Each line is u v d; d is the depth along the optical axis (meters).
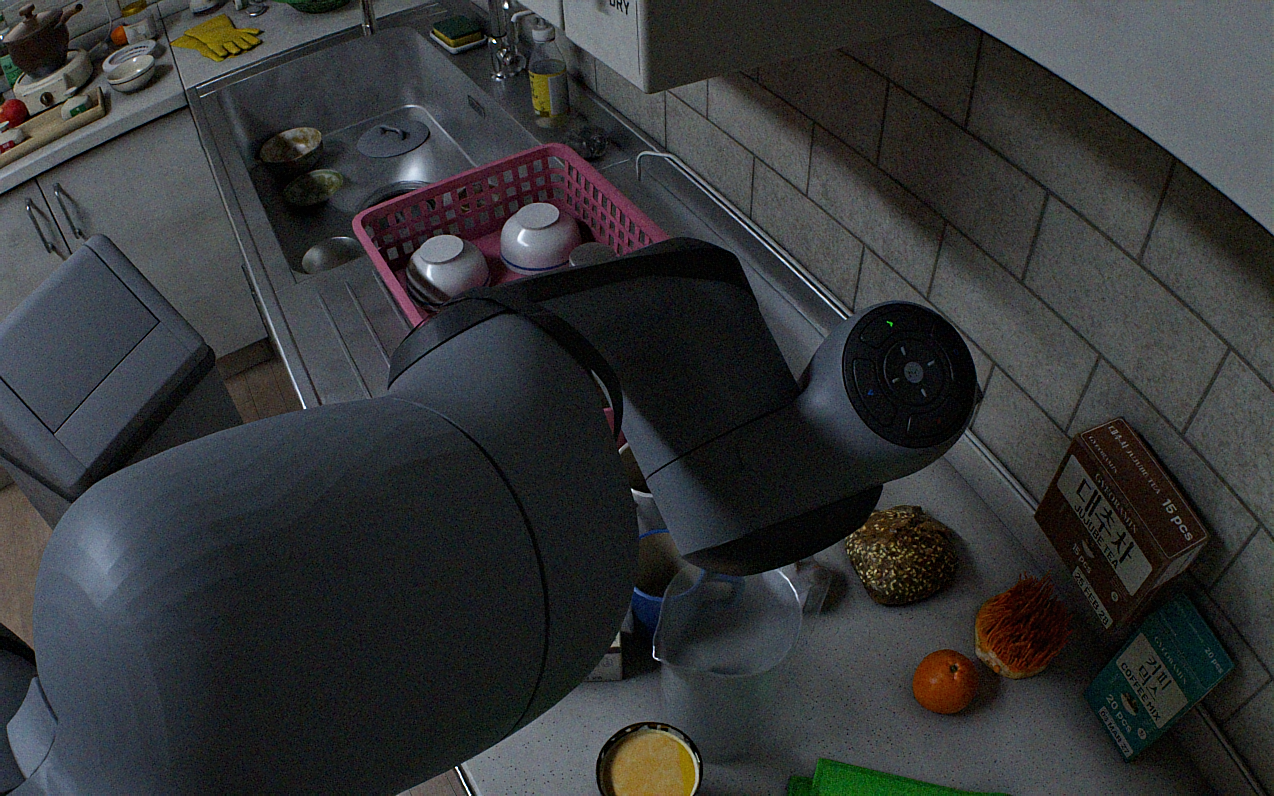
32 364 1.230
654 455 0.456
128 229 1.820
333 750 0.184
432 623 0.201
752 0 0.513
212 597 0.168
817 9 0.538
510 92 1.451
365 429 0.222
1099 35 0.229
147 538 0.170
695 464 0.438
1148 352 0.590
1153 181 0.515
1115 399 0.645
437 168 1.669
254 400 2.251
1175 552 0.542
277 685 0.172
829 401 0.401
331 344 1.091
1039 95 0.581
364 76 1.750
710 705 0.765
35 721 0.181
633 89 1.204
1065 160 0.589
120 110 1.630
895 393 0.389
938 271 0.801
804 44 0.556
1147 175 0.518
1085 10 0.228
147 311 1.361
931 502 0.871
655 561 0.806
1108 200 0.566
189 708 0.163
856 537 0.828
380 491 0.205
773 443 0.420
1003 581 0.806
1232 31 0.179
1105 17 0.222
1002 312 0.740
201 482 0.185
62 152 1.589
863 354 0.392
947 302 0.809
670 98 1.124
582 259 1.028
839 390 0.396
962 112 0.671
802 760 0.725
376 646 0.189
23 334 1.225
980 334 0.782
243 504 0.183
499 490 0.231
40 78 1.689
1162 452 0.612
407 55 1.746
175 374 1.383
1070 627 0.766
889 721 0.736
